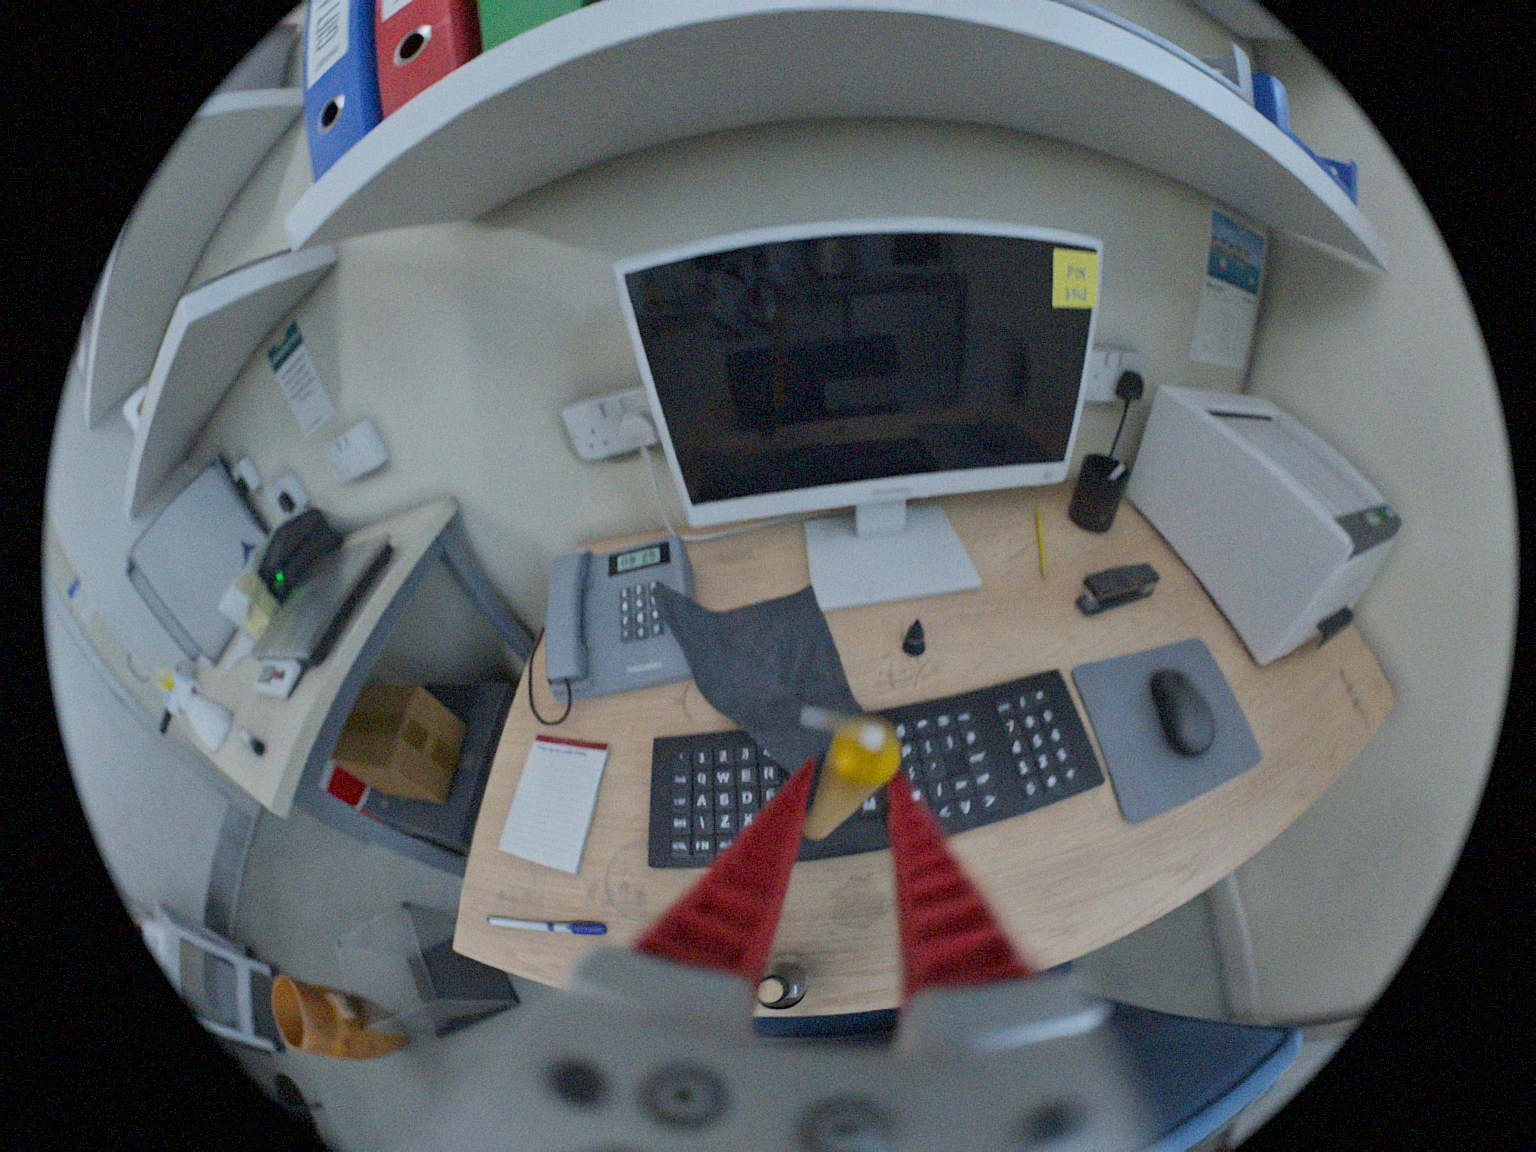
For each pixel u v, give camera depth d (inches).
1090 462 21.64
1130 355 18.50
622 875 12.50
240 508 19.84
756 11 3.92
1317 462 12.36
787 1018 14.27
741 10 3.88
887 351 14.82
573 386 21.04
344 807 12.45
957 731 14.45
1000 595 19.72
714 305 13.46
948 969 1.97
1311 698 10.02
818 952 10.04
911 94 9.16
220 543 17.25
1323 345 10.12
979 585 20.04
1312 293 9.24
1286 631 10.66
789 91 8.99
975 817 12.14
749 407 16.29
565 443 23.38
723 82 7.64
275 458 19.62
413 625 34.65
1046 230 11.08
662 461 24.77
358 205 5.50
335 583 16.41
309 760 11.36
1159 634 15.91
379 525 24.69
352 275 13.27
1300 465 12.48
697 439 17.13
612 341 19.59
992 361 14.94
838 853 12.16
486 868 12.41
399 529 22.96
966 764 13.52
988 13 3.34
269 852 28.08
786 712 16.58
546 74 4.47
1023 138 12.02
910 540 22.98
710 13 3.88
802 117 12.06
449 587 31.11
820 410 16.49
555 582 19.75
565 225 15.05
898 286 13.09
